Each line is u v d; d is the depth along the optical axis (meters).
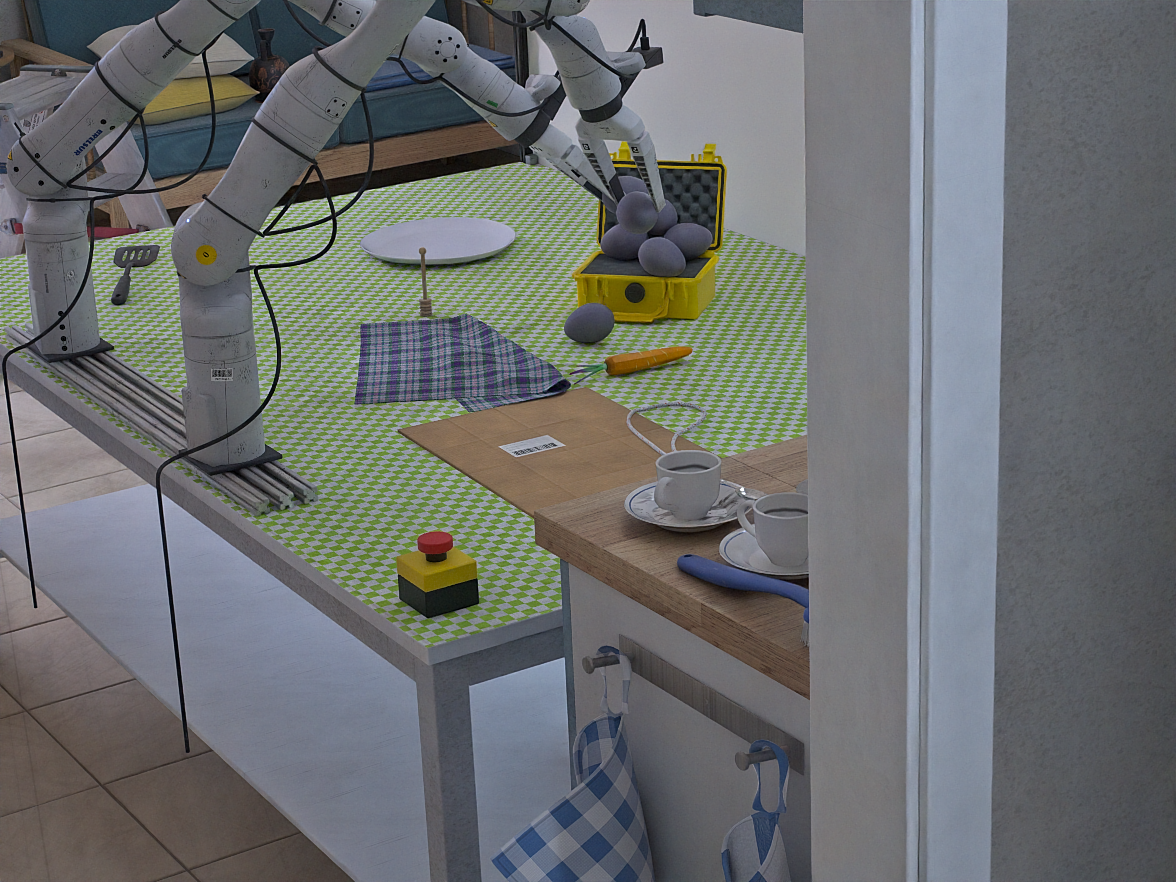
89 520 4.293
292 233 4.269
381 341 3.646
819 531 1.813
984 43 1.615
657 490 2.359
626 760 2.345
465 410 3.336
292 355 3.603
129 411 3.329
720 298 3.788
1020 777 1.857
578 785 2.303
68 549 4.169
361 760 3.384
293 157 2.960
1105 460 1.812
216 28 3.362
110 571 4.068
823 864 1.911
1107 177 1.731
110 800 3.795
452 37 3.439
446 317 3.753
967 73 1.614
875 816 1.835
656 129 4.296
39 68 5.494
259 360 3.587
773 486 2.490
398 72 6.929
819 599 1.833
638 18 4.266
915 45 1.598
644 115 4.320
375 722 3.494
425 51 3.436
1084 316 1.757
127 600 3.950
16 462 3.622
